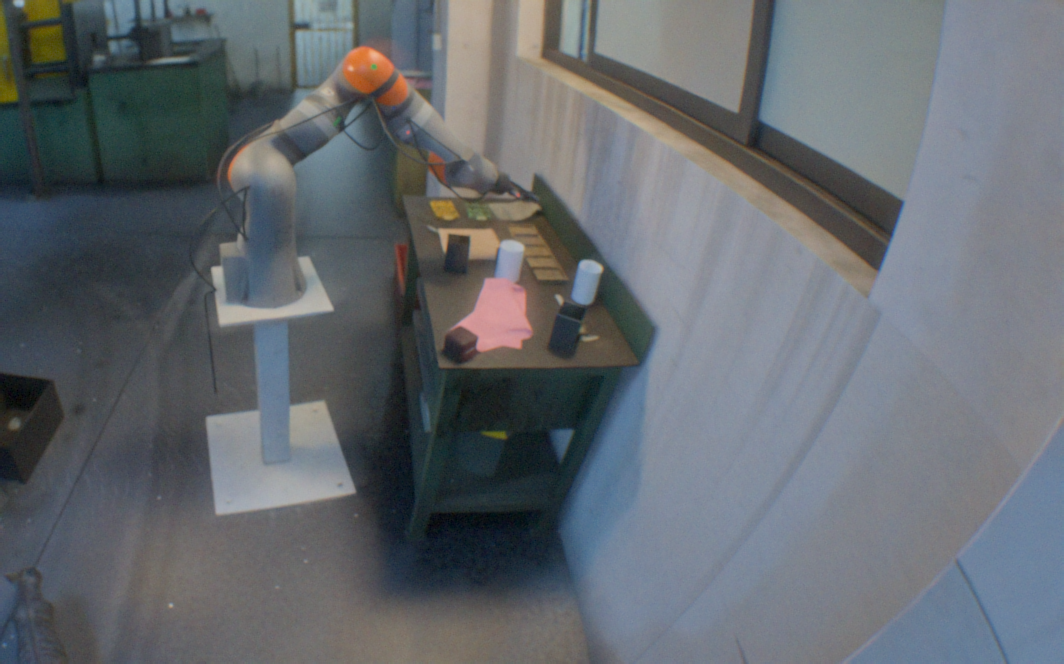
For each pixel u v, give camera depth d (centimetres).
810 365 60.1
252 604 149.8
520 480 159.7
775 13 80.1
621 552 114.3
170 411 232.4
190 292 319.6
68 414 232.0
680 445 97.7
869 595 34.8
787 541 56.5
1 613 144.5
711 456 85.1
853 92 60.5
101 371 258.7
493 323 141.5
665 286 112.2
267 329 173.0
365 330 275.9
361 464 198.9
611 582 115.3
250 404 233.9
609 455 132.6
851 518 43.6
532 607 135.0
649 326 115.5
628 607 103.0
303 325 283.8
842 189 65.2
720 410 84.8
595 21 169.8
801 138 77.2
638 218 127.2
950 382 30.6
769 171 83.9
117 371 258.3
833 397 53.5
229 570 161.6
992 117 24.2
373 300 299.8
